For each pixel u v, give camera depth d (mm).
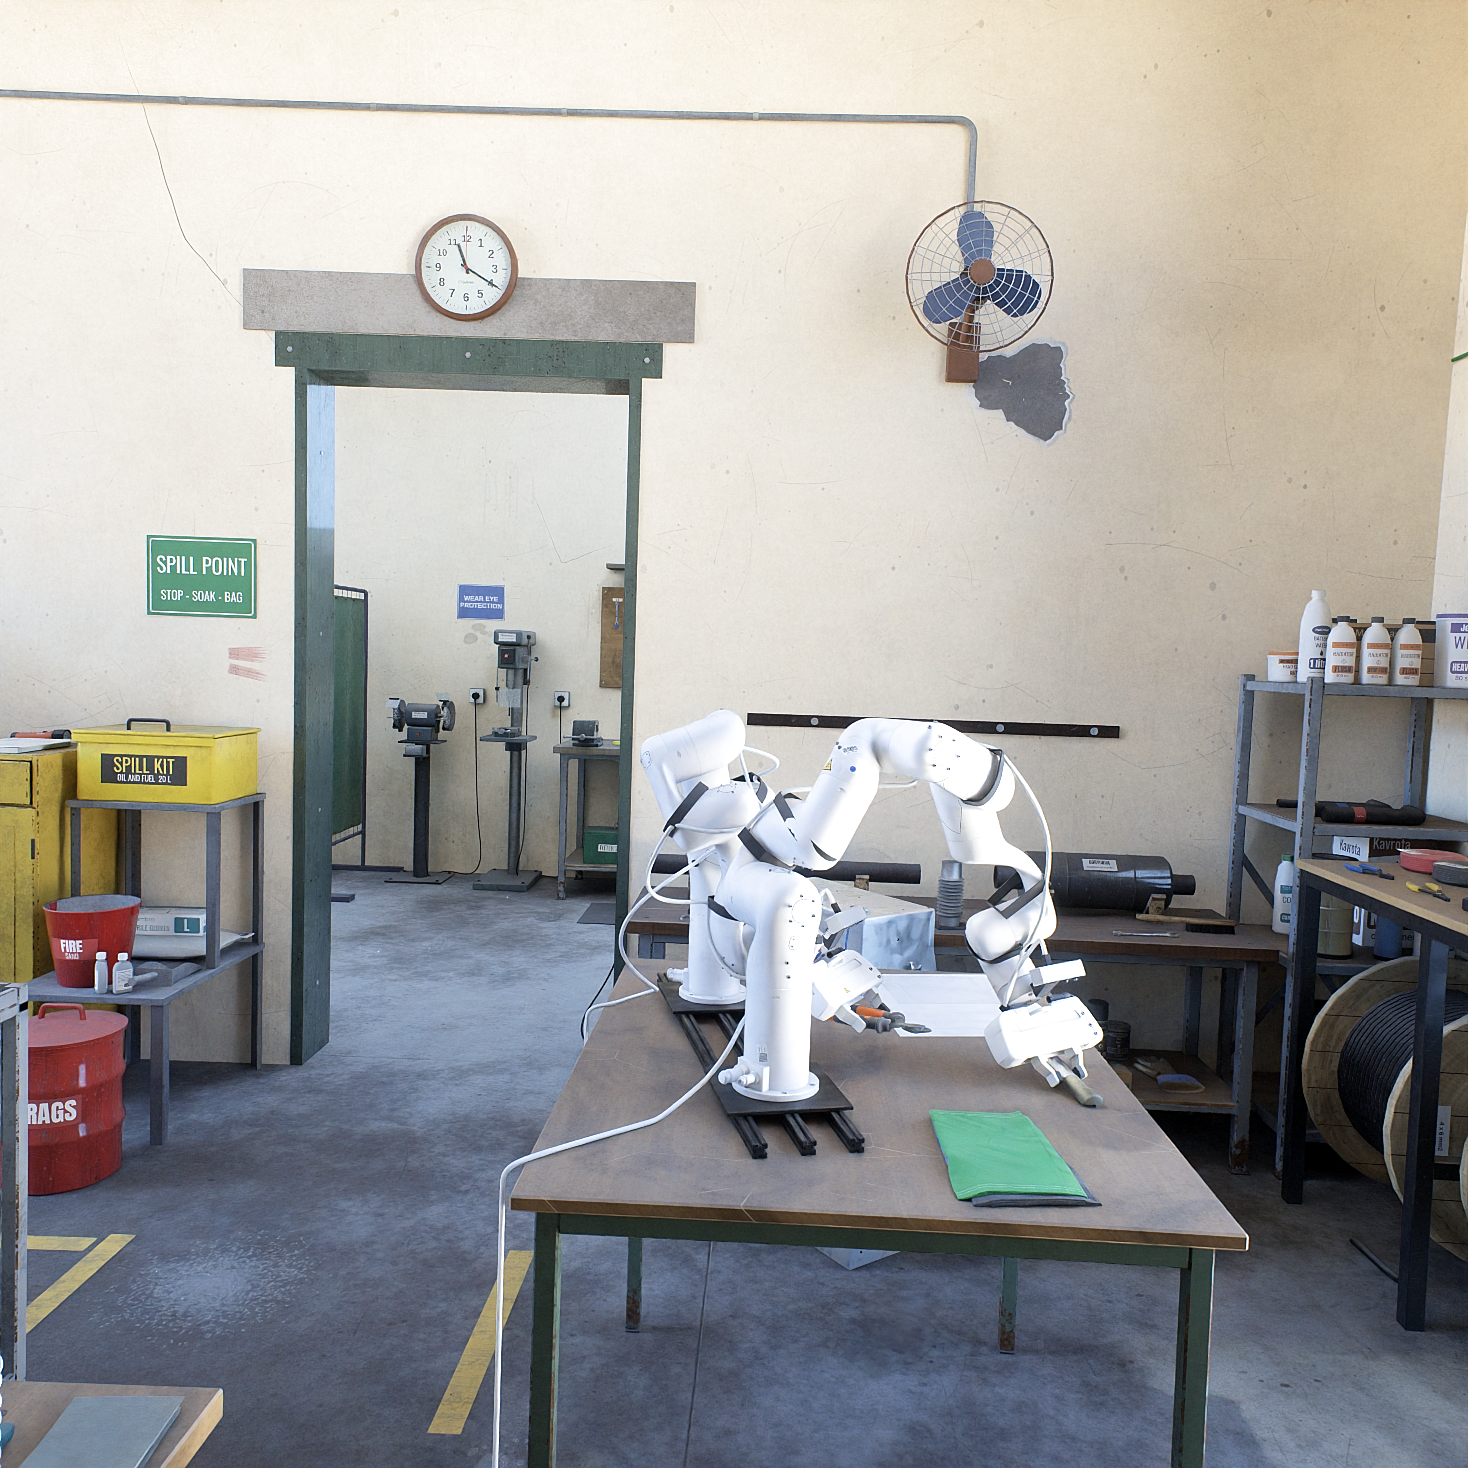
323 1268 2711
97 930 3353
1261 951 3313
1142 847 3836
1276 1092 3659
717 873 2100
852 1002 1879
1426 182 3661
